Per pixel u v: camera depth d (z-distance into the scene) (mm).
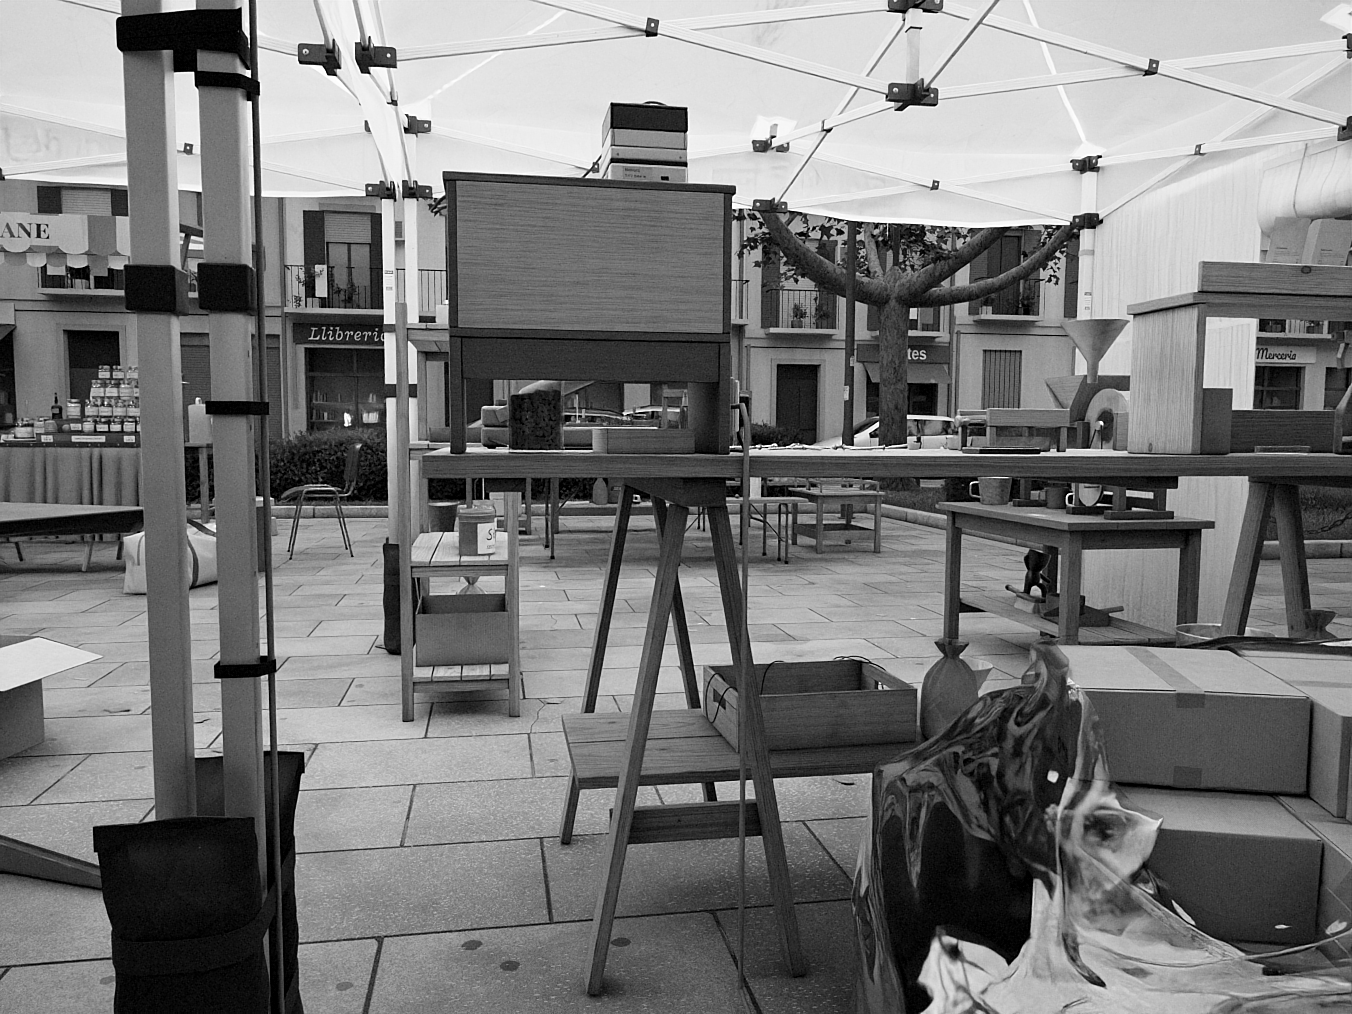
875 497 7696
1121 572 4446
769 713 1902
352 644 4296
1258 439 1992
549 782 2609
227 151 1194
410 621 3125
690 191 1517
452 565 3136
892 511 10840
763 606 5302
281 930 1301
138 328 1223
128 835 1159
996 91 2925
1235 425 1980
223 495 1228
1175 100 3904
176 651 1261
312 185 4103
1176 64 3022
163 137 1208
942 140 4403
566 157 4166
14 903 1927
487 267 1473
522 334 1490
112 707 3296
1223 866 1027
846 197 4407
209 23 1175
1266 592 5864
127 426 6373
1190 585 3585
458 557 3210
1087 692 1154
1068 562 3495
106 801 2464
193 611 5064
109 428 6445
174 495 1246
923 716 1984
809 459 1562
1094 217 4553
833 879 2049
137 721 3139
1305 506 11080
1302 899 1016
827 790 2562
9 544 7999
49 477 6240
